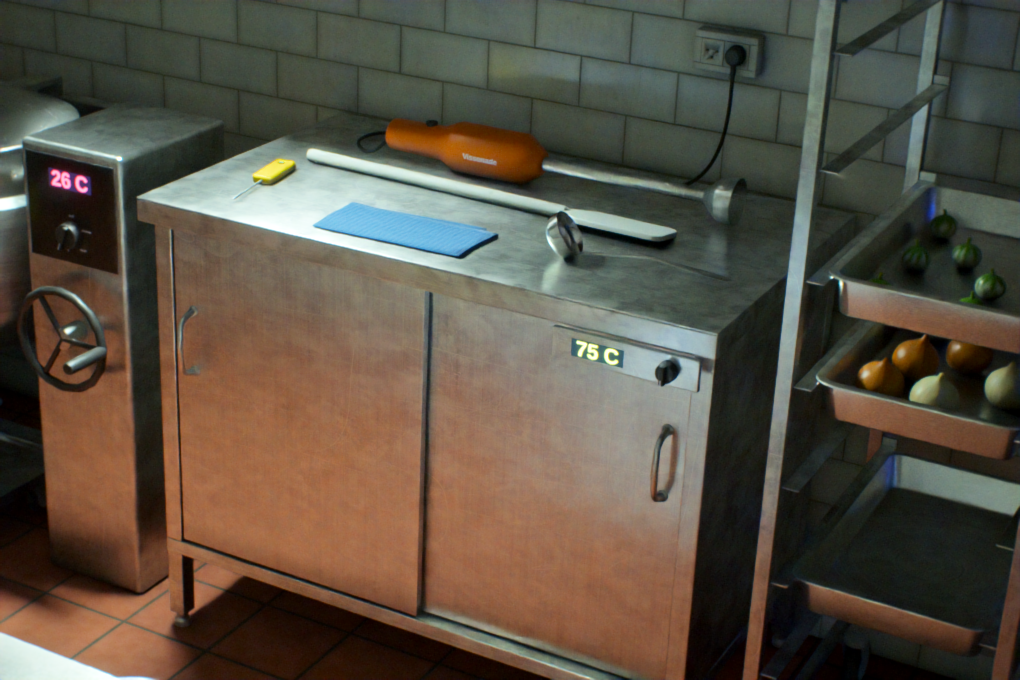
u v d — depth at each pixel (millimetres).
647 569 2951
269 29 3705
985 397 2780
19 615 3520
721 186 3069
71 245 3328
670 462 2858
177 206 3098
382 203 3156
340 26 3619
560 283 2835
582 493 2962
